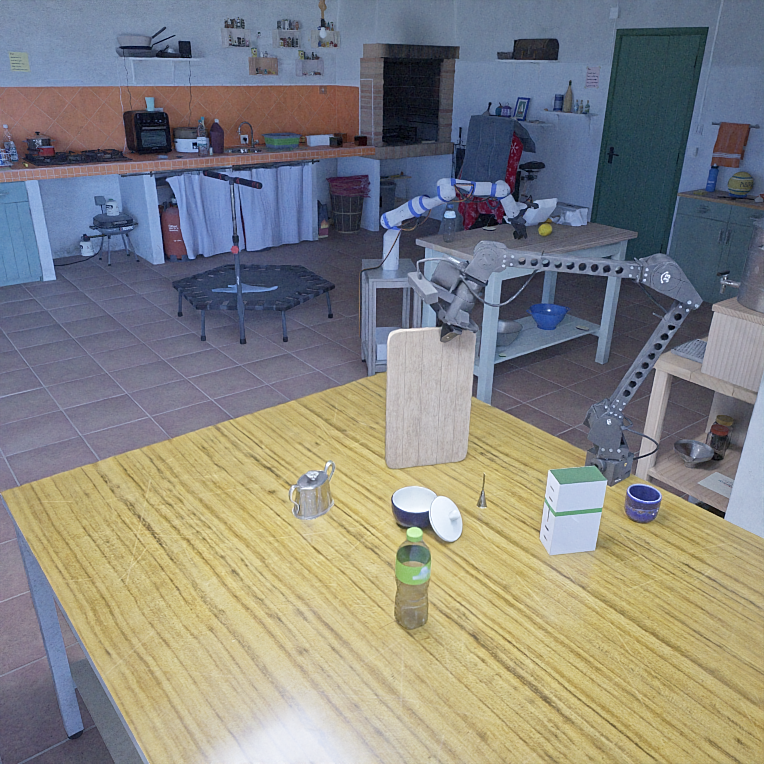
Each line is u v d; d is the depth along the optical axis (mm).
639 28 6083
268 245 7078
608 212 6794
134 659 1223
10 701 2115
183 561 1462
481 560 1483
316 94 7760
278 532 1558
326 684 1182
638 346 4882
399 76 8269
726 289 5623
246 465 1811
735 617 1344
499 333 4113
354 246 7336
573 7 6554
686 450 2574
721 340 2193
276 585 1401
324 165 8141
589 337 5024
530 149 6598
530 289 6062
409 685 1183
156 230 6459
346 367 4454
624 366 4554
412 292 5920
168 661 1220
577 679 1201
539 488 1738
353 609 1344
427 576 1252
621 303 5753
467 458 1863
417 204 3782
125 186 6670
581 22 6526
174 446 1892
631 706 1153
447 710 1139
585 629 1308
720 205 5490
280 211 7137
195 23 6739
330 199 7808
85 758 1949
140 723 1106
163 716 1119
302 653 1242
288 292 5013
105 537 1530
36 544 1504
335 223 7888
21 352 4577
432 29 7578
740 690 1187
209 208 6648
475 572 1448
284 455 1860
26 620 2418
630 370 1682
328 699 1154
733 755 1074
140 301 5569
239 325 4729
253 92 7313
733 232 5465
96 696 1858
